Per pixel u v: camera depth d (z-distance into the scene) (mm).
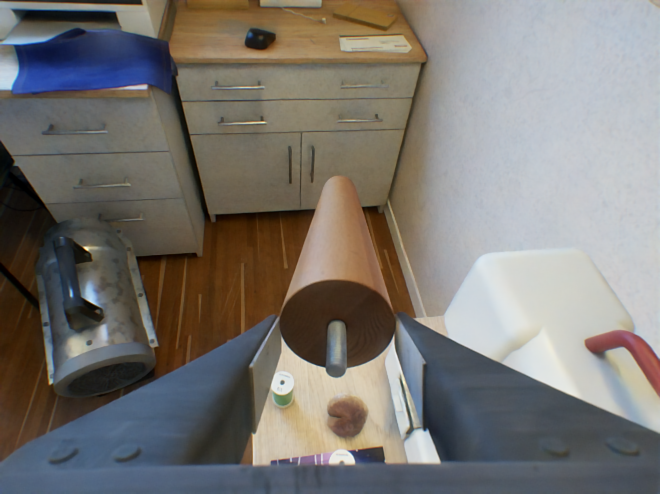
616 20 595
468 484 54
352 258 178
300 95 1294
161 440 79
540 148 773
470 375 106
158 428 83
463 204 1092
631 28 572
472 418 86
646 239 569
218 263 1588
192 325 1415
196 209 1550
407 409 523
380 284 173
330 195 261
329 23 1345
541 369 298
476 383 101
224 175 1506
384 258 1656
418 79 1349
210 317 1439
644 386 287
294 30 1296
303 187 1606
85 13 1136
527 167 814
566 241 721
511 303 326
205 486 55
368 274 171
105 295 1097
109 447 77
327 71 1244
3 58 1040
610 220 626
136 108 1065
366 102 1346
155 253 1523
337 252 182
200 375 111
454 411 92
